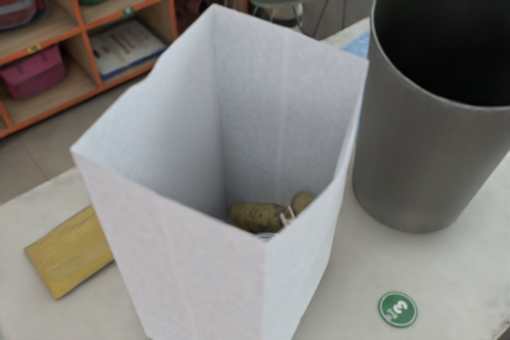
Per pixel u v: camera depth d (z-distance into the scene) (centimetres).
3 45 182.1
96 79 209.0
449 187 57.8
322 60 43.9
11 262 68.2
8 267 67.8
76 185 76.5
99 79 209.9
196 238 34.4
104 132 38.1
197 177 57.5
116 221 40.0
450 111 45.6
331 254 68.8
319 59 44.0
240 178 64.0
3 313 63.6
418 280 66.2
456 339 61.2
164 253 39.2
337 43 98.4
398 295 64.6
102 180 35.8
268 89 50.4
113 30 233.8
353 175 73.6
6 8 176.9
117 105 38.4
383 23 61.1
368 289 65.5
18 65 200.9
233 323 43.4
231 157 61.9
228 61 50.6
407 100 48.4
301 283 50.4
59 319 63.1
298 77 47.0
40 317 63.3
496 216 72.6
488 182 76.5
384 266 67.6
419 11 64.3
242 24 46.2
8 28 187.0
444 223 69.0
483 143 49.3
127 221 38.7
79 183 76.8
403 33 65.7
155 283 46.2
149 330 59.1
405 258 68.3
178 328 53.5
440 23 65.8
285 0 129.6
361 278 66.5
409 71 70.7
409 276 66.6
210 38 48.2
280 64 47.2
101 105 215.9
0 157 197.4
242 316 41.0
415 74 71.2
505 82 63.6
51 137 204.1
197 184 58.3
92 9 196.3
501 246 69.4
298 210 54.3
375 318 63.0
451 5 64.0
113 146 39.9
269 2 129.4
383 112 53.8
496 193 75.2
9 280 66.5
